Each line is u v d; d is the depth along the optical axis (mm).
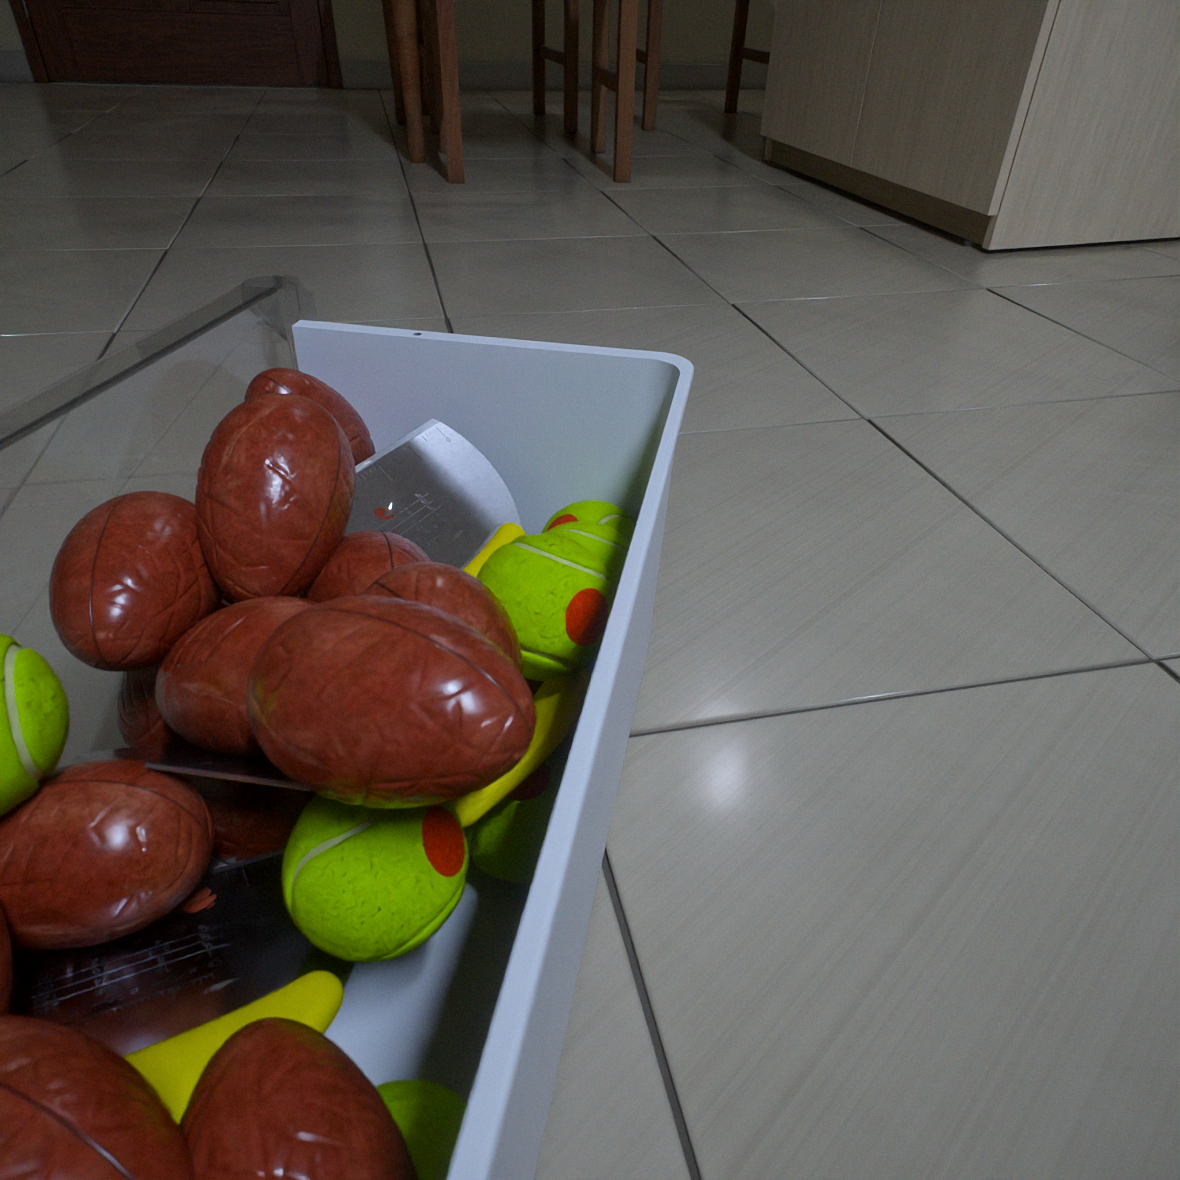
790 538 712
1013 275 1373
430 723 236
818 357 1062
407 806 254
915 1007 388
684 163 2170
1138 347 1105
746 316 1193
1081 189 1451
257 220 1577
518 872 395
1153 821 478
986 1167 338
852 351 1081
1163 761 515
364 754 239
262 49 3202
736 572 669
